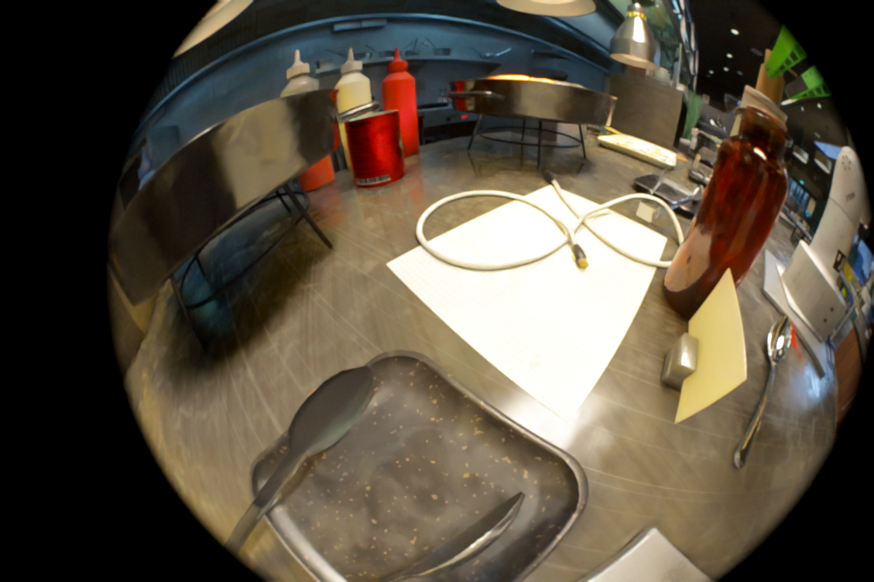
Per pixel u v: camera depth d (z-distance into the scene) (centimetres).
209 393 7.6
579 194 31.4
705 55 180.7
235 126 5.5
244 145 6.7
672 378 11.1
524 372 12.9
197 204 5.1
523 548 5.1
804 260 11.8
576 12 24.7
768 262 21.1
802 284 12.1
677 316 15.6
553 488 7.4
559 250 21.4
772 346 11.2
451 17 163.6
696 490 5.7
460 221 24.8
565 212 27.0
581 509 6.0
